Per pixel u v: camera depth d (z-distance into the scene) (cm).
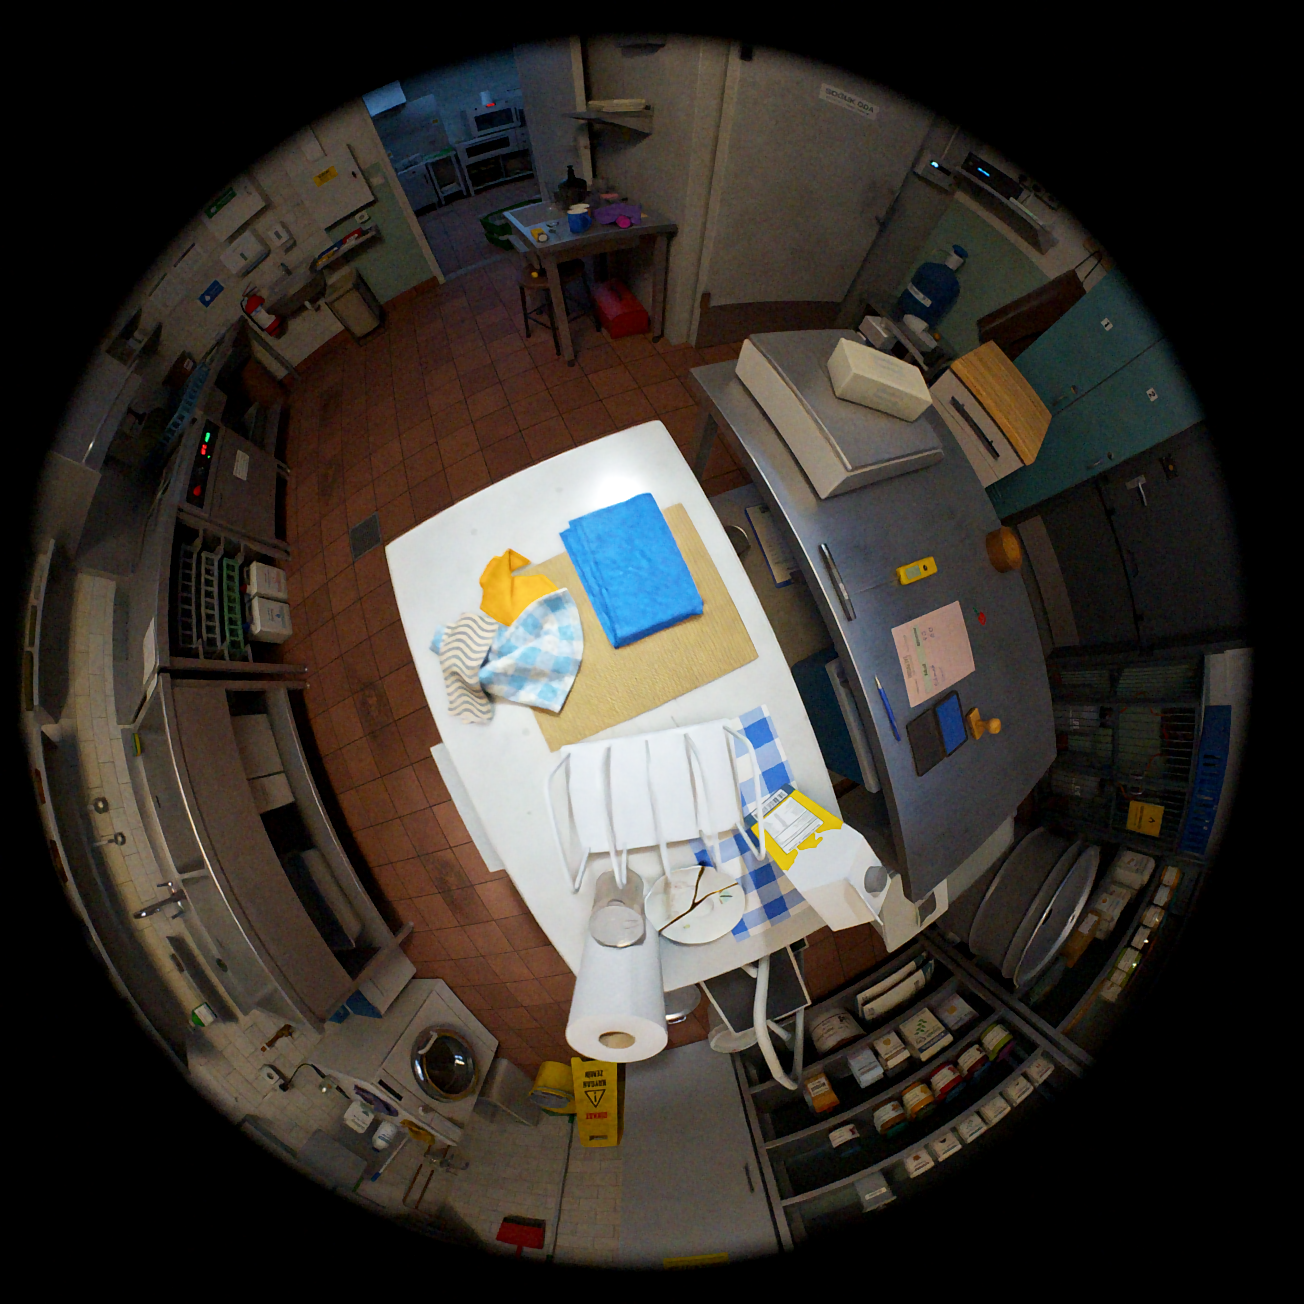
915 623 53.7
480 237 165.5
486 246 163.3
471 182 172.9
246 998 42.4
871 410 45.3
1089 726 83.7
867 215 57.3
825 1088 64.5
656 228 77.7
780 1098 73.7
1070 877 47.8
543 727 52.7
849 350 38.5
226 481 92.1
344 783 135.7
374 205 63.6
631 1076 106.8
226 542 101.6
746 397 56.9
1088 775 82.6
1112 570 75.8
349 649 140.2
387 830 134.2
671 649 53.3
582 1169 50.6
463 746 53.0
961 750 52.0
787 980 63.6
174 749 51.9
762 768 52.3
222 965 41.6
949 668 53.1
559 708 51.8
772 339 46.3
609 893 44.0
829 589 54.2
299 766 116.6
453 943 129.8
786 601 119.7
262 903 61.7
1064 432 58.1
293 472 148.5
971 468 56.2
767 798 51.8
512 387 148.6
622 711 52.8
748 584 54.5
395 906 131.1
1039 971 43.6
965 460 56.3
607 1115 81.1
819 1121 54.9
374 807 135.0
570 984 128.2
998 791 51.0
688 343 149.9
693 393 147.2
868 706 53.1
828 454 47.0
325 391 153.2
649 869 51.4
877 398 42.2
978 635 53.5
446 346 152.4
